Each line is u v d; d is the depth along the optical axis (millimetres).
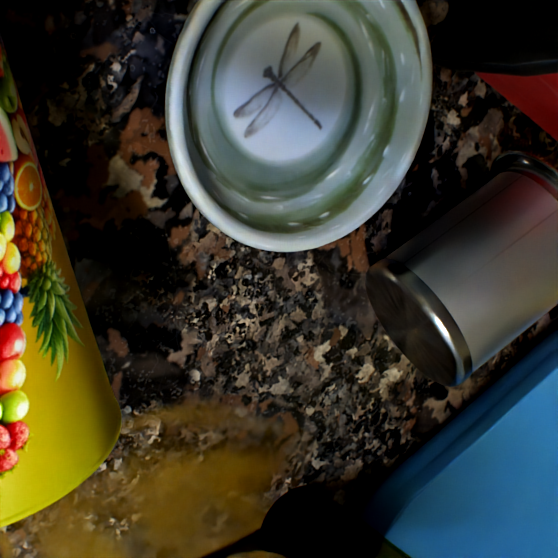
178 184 310
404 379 394
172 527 351
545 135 397
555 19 309
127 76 289
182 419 339
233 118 304
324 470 384
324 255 351
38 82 275
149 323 320
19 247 214
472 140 375
